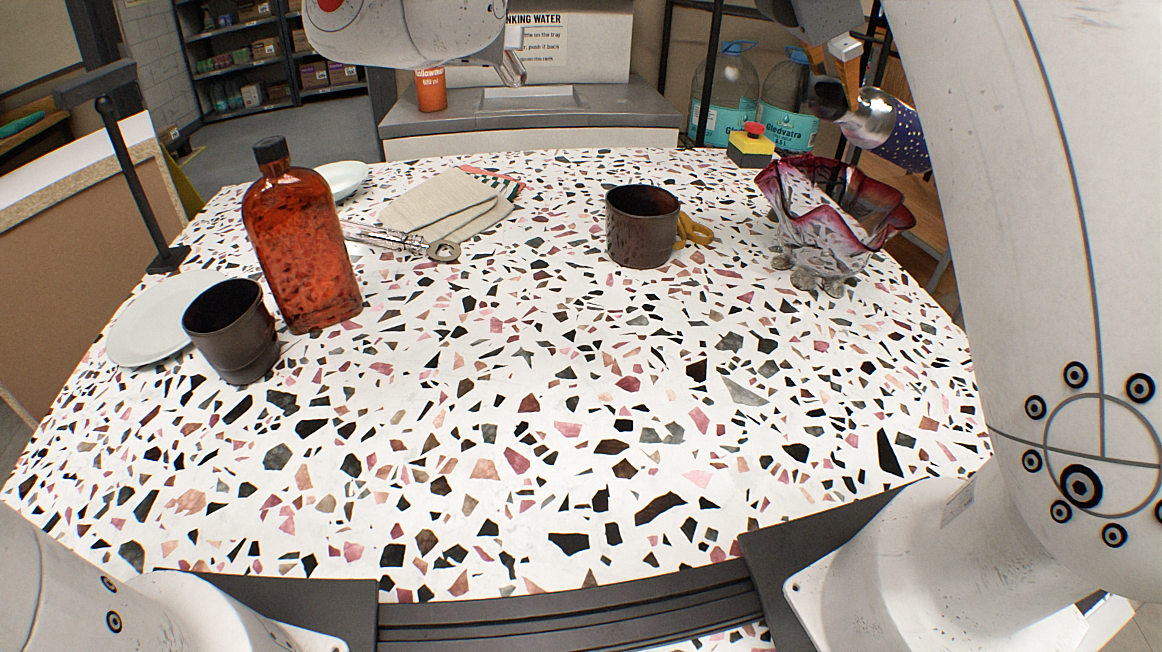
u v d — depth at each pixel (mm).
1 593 57
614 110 986
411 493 342
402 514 328
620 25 1080
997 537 137
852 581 208
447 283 548
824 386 443
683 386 440
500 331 489
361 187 749
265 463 346
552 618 248
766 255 623
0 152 702
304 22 214
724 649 260
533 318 506
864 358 475
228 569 270
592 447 386
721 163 870
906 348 489
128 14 2303
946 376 454
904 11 73
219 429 365
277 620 215
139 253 759
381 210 685
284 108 3768
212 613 154
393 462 362
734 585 266
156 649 108
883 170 2940
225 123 3574
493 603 248
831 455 380
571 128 980
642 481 362
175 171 1547
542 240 625
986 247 67
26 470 282
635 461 377
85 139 763
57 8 750
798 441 392
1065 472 52
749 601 251
